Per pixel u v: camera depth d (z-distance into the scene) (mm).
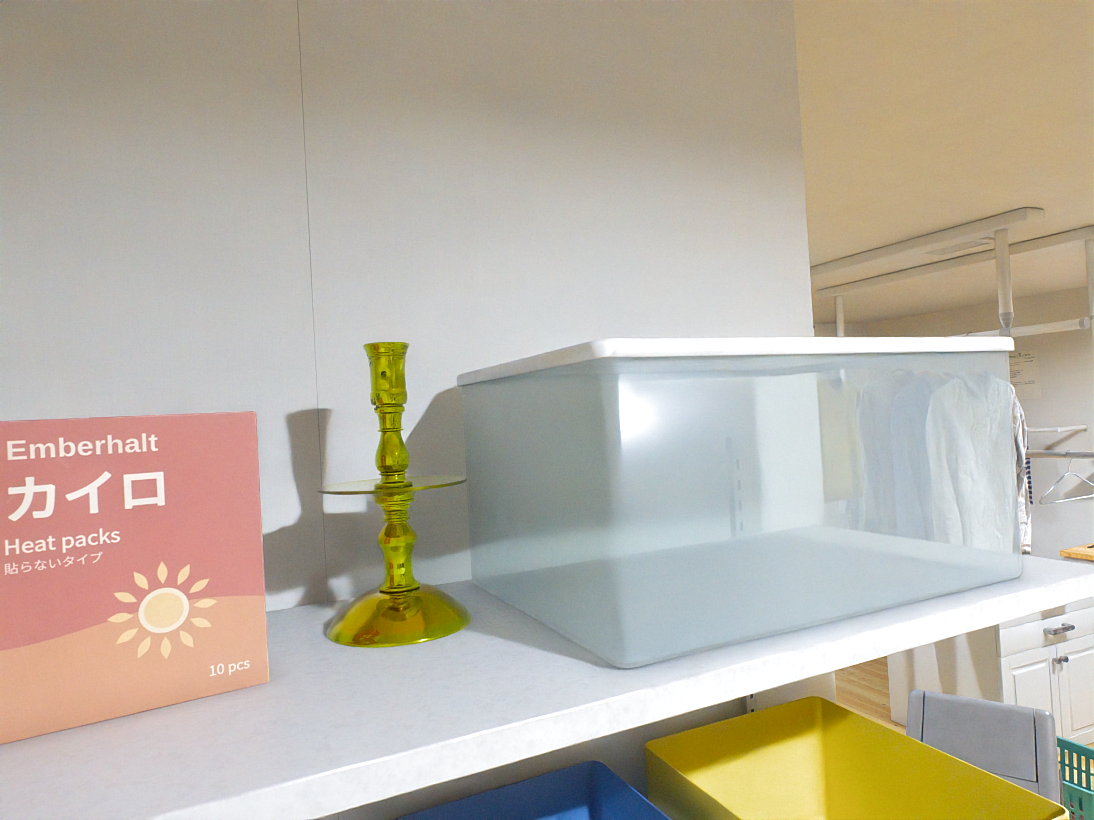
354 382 668
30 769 340
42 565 381
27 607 377
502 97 745
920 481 2501
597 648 469
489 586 661
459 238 719
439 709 384
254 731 369
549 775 704
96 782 323
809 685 900
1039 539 4377
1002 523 2481
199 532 422
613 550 783
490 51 742
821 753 848
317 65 664
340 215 668
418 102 705
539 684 412
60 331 568
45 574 382
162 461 413
